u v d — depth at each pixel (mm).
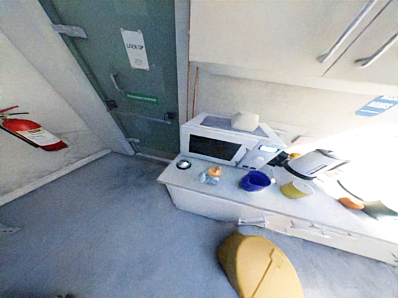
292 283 499
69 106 1035
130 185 1172
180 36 474
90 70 805
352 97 494
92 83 866
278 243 882
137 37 591
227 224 957
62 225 806
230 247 691
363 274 784
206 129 433
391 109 493
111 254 710
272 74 335
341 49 237
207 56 301
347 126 592
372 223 392
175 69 668
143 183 1215
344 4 197
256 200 414
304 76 298
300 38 239
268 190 465
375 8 193
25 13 546
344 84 326
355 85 317
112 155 1558
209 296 617
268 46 259
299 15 217
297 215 382
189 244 805
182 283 644
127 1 499
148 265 689
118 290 595
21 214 832
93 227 819
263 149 419
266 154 438
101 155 1504
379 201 399
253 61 286
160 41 582
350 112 538
